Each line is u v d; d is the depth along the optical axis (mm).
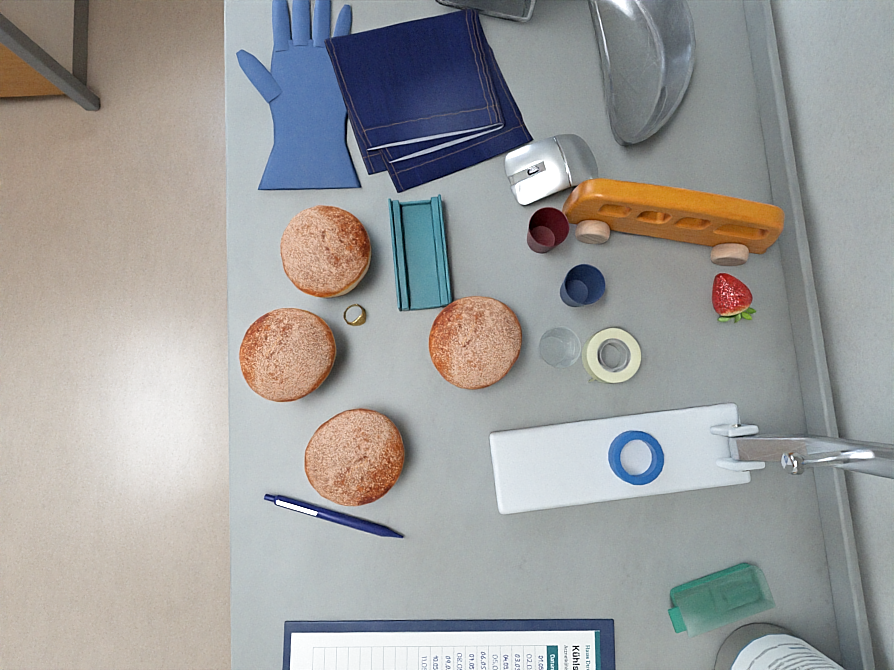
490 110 534
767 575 494
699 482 490
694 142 549
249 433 500
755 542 498
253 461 496
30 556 1324
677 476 490
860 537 487
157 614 1313
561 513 497
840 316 495
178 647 1305
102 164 1462
